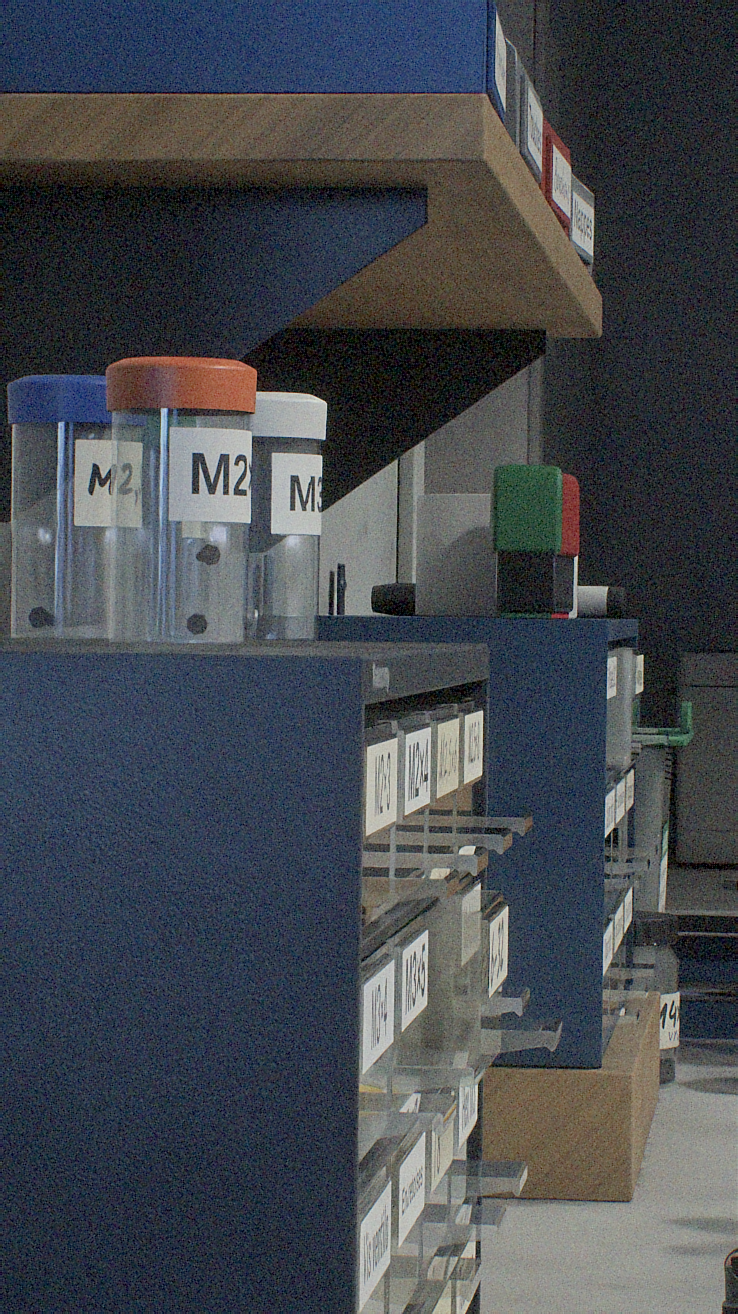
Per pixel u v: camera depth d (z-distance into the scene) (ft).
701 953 10.801
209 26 3.157
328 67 3.150
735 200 13.945
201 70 3.158
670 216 13.973
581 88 12.881
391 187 3.224
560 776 5.012
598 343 14.009
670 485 13.984
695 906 10.845
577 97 12.651
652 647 13.999
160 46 3.161
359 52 3.148
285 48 3.152
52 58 3.168
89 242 3.240
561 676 5.010
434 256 3.847
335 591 6.053
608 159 13.997
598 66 13.983
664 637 13.993
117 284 3.237
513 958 5.022
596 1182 4.996
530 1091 5.005
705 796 12.421
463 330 4.816
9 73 3.171
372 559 6.589
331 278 3.216
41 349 3.246
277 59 3.153
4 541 3.481
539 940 5.017
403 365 4.825
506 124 3.596
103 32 3.164
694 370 13.969
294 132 3.060
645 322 13.988
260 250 3.223
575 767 5.009
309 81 3.151
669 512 13.986
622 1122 4.991
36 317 3.246
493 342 4.811
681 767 12.435
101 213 3.238
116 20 3.163
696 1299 4.296
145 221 3.234
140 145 3.074
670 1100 6.046
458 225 3.534
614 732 6.043
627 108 13.986
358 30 3.147
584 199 4.691
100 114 3.078
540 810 5.015
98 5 3.164
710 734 12.417
